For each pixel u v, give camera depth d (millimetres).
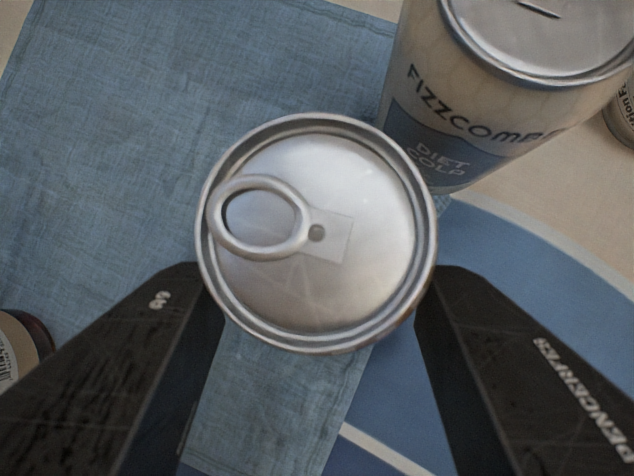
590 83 75
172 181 208
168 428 72
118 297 208
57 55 219
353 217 80
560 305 190
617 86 84
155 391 66
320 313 80
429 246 76
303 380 197
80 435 57
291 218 81
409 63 95
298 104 205
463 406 73
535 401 64
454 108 92
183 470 202
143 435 61
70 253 212
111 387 66
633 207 189
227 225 83
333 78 204
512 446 56
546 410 62
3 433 57
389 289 79
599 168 191
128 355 72
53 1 221
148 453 63
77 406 62
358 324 80
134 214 210
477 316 83
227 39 210
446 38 82
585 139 192
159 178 209
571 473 53
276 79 206
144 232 209
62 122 216
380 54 202
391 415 194
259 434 198
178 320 82
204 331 94
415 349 195
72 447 56
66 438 57
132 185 210
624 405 63
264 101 206
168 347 74
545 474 53
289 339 81
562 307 189
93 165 213
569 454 55
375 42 203
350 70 203
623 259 188
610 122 188
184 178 208
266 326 83
